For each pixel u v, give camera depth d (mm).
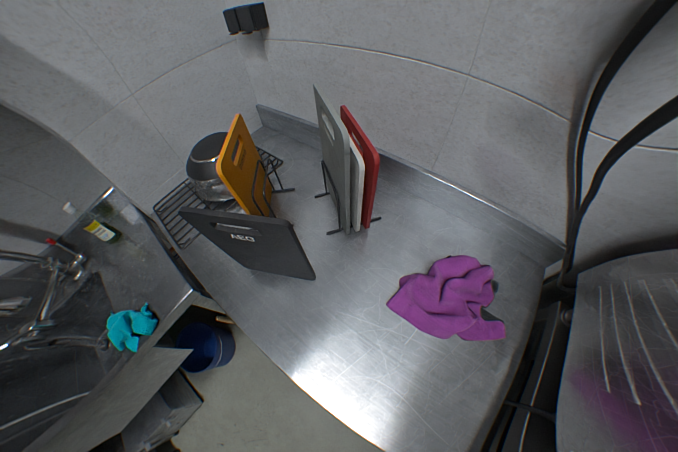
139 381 479
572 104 232
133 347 425
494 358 374
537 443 266
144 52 416
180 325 1236
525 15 201
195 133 681
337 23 395
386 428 330
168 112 569
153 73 469
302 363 410
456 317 398
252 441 868
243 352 1142
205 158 570
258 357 1125
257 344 435
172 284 523
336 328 445
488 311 430
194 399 925
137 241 610
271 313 471
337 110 599
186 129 647
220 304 488
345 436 877
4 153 381
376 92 478
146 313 453
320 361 411
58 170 463
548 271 486
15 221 433
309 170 714
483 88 325
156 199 675
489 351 384
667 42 166
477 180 473
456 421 318
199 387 1027
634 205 250
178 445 825
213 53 575
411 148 537
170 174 678
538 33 205
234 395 1009
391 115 501
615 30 172
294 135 797
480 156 426
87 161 428
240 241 357
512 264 482
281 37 507
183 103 592
